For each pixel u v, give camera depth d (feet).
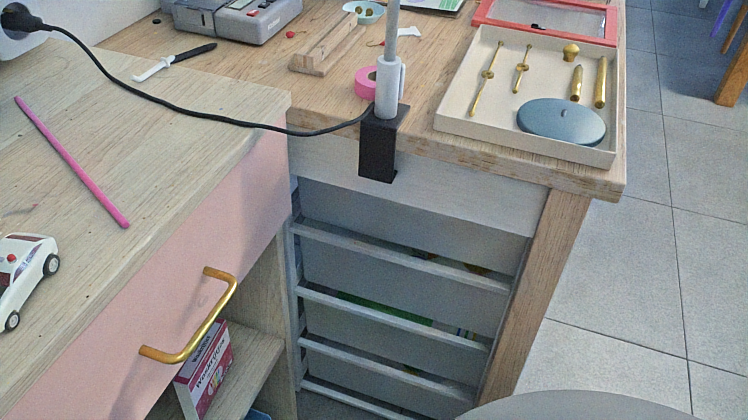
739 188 6.021
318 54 2.324
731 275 5.012
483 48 2.599
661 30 9.296
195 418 2.479
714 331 4.519
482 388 2.926
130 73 2.012
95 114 1.796
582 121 2.029
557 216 2.047
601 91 2.239
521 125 2.033
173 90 1.933
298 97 2.191
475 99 2.231
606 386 4.087
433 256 3.338
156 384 1.621
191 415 2.470
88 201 1.474
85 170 1.573
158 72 2.027
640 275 4.962
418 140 2.035
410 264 2.741
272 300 2.695
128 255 1.333
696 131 6.881
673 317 4.612
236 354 2.797
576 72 2.364
